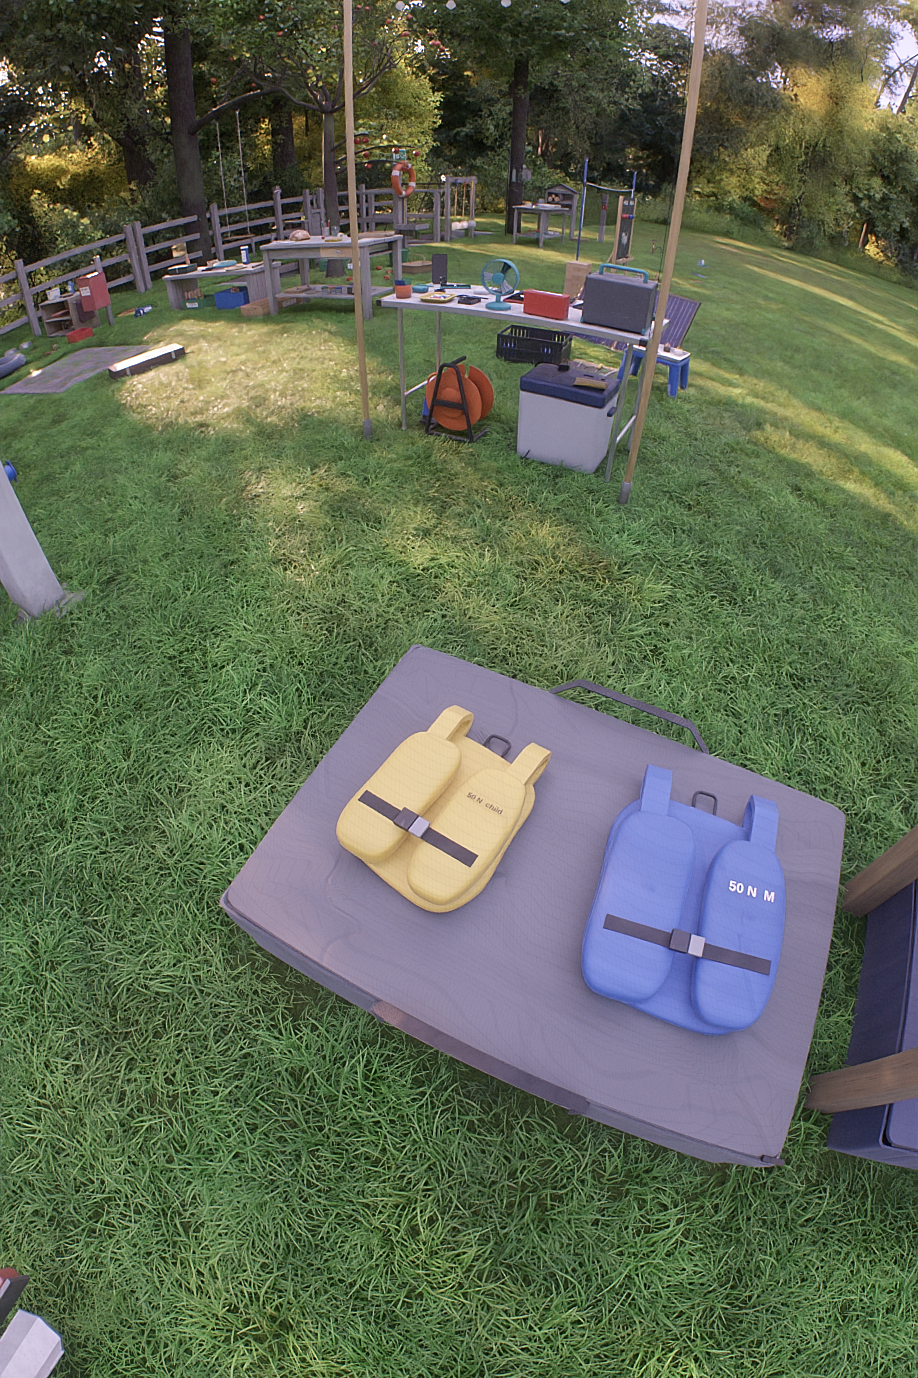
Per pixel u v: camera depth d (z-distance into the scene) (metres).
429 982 0.847
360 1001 0.955
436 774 0.998
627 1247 0.761
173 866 1.255
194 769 1.428
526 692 1.235
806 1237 0.725
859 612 1.939
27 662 1.679
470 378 2.613
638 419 2.030
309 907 0.918
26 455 2.781
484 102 13.294
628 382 3.432
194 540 2.078
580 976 0.856
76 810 1.324
